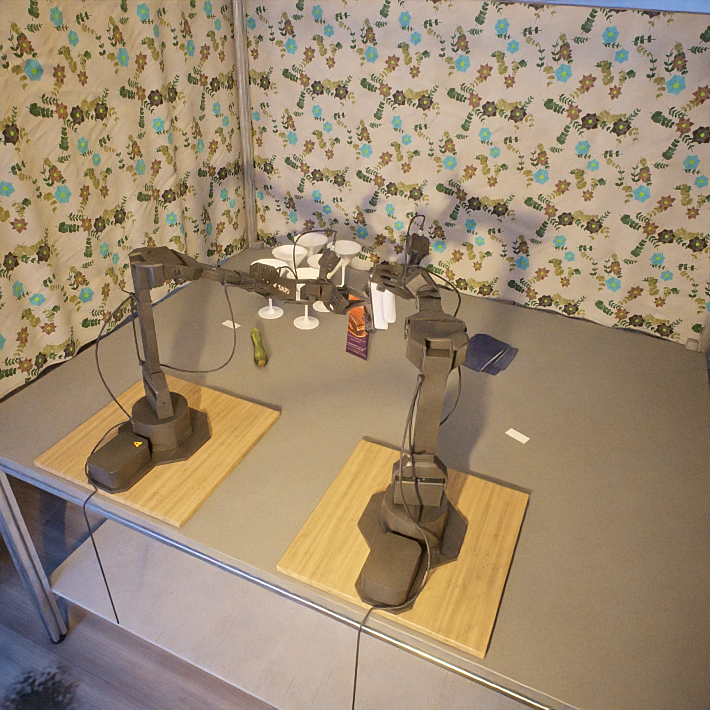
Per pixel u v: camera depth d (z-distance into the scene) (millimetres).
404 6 1734
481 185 1892
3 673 1777
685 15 1479
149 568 1829
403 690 1551
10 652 1831
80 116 1507
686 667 986
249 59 2020
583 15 1568
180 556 1870
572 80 1652
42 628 1828
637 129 1638
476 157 1859
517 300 2051
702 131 1584
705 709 930
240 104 2059
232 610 1722
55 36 1384
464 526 1186
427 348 949
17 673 1778
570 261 1908
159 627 1670
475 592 1071
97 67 1520
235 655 1611
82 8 1435
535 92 1701
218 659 1600
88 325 1717
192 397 1513
